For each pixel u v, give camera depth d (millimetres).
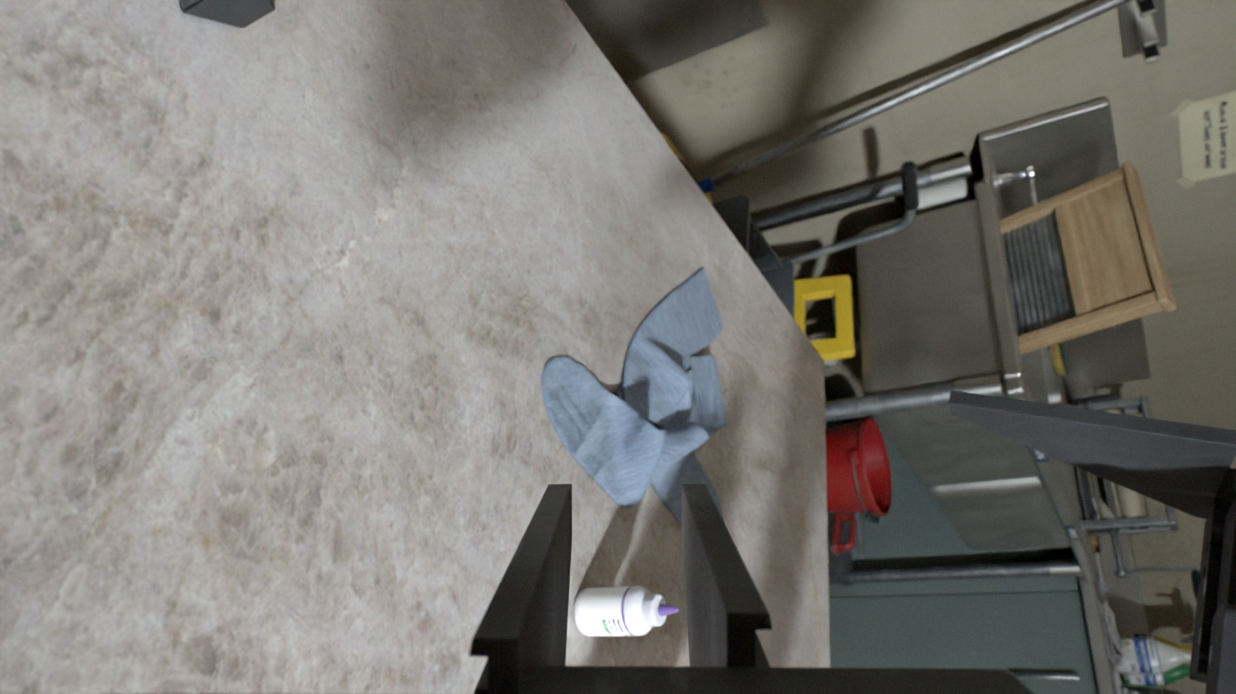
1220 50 1580
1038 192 1910
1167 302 1399
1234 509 244
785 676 85
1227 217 1958
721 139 1920
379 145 415
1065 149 1790
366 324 385
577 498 504
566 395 510
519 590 96
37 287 268
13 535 250
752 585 98
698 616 124
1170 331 2374
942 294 1700
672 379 614
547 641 111
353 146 399
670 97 1828
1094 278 1516
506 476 450
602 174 608
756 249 1654
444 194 450
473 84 492
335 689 335
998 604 2500
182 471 298
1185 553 2809
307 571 334
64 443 267
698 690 82
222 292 325
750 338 801
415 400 403
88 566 266
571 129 581
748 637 88
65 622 257
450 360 430
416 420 401
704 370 679
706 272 739
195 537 297
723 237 790
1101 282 1503
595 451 526
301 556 333
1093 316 1480
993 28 1591
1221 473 241
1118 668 2432
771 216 2029
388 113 425
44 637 252
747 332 797
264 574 317
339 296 374
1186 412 2756
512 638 81
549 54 575
